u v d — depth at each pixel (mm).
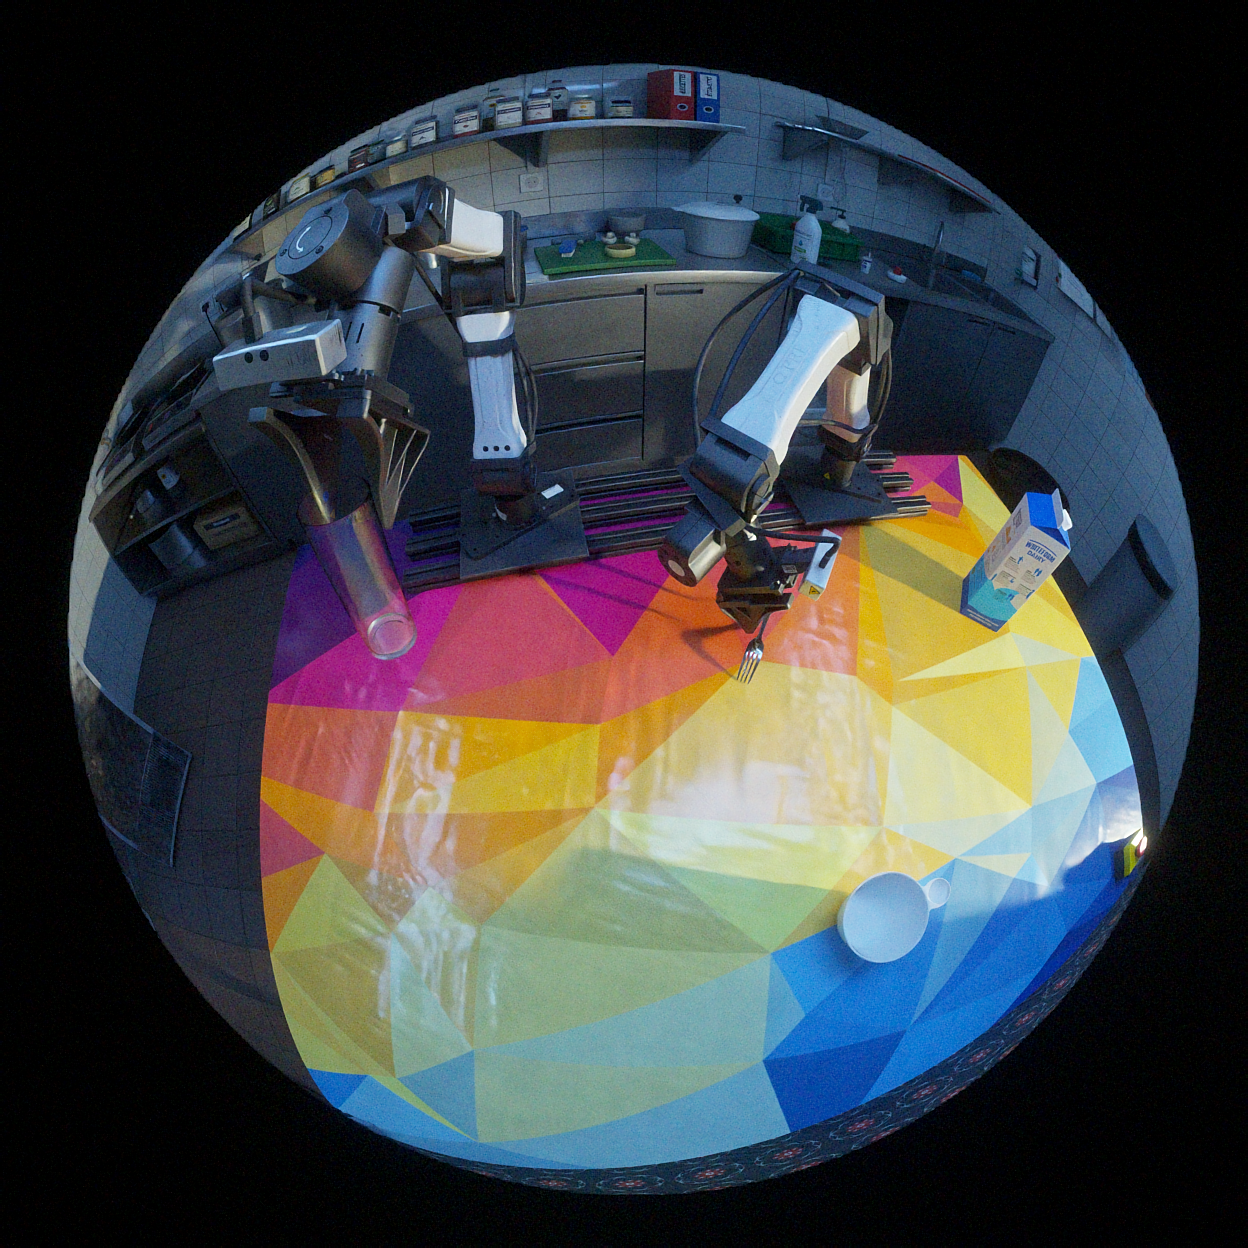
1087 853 489
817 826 559
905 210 1434
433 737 619
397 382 1313
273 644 1577
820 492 813
